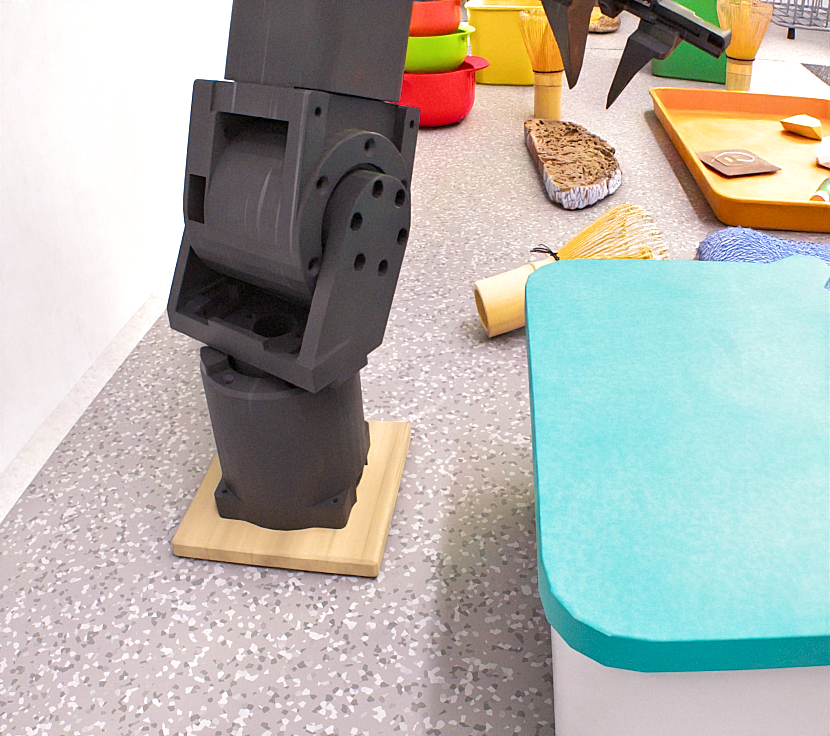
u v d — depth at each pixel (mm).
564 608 159
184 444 362
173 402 391
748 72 793
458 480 333
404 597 281
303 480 289
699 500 181
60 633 270
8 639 267
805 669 159
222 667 258
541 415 212
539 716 237
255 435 278
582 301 263
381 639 266
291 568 293
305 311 297
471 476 334
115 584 290
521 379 392
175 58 486
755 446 195
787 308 254
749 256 430
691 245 514
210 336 284
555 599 161
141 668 257
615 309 258
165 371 416
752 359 229
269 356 266
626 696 169
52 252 371
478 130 747
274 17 245
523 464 339
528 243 525
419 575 290
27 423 358
